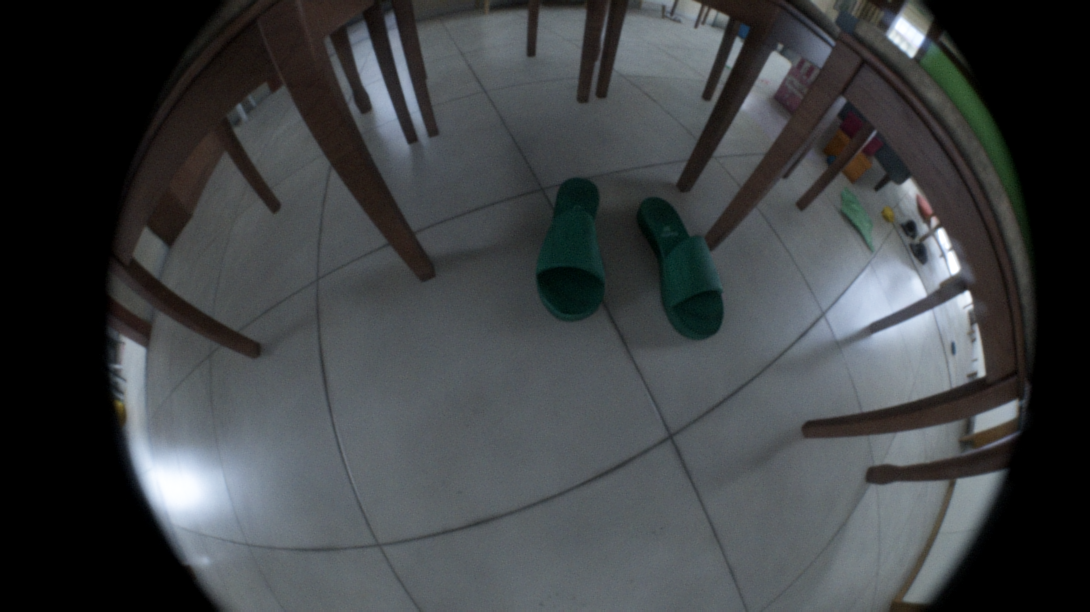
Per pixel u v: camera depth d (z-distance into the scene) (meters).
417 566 0.237
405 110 0.424
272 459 0.244
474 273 0.401
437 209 0.440
